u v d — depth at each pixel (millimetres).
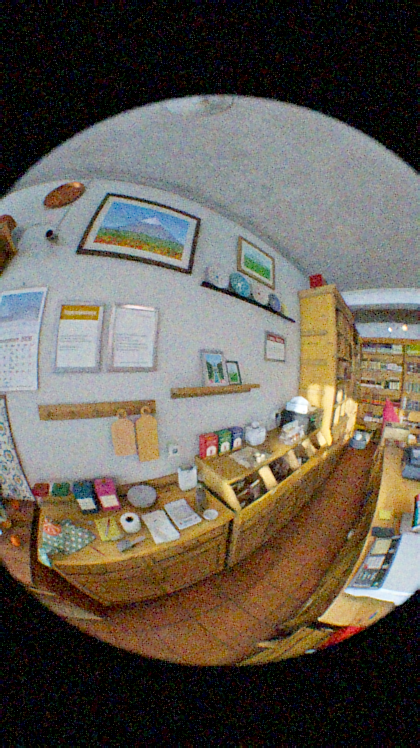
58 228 373
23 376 436
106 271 651
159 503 777
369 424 3372
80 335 626
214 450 1079
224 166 514
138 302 794
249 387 1214
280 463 1324
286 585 609
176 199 774
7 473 299
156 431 880
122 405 780
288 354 1719
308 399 1827
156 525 597
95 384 703
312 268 1787
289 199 772
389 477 730
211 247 1026
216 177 628
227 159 445
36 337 469
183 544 585
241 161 456
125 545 433
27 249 285
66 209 342
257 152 353
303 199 728
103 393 731
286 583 631
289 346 1723
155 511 693
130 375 815
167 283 878
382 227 612
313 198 681
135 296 778
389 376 2955
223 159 445
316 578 591
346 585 165
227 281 1100
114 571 344
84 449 664
